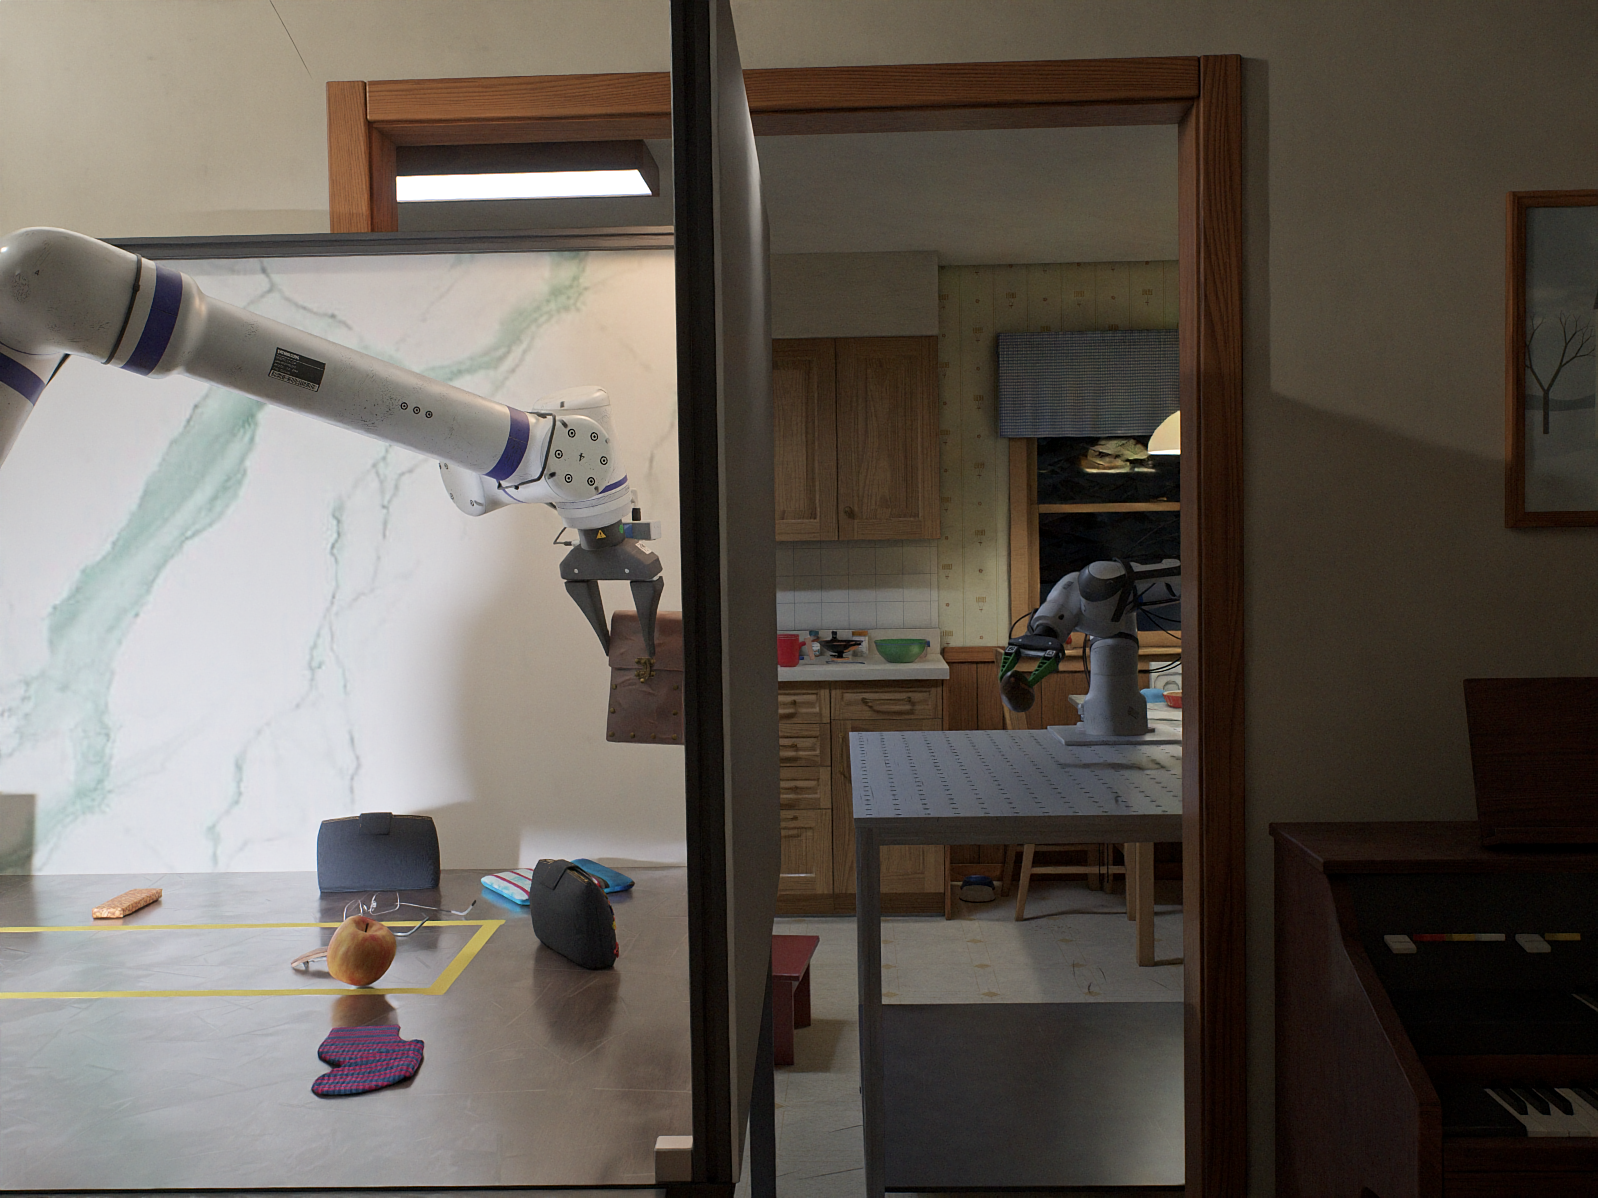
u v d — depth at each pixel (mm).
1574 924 2061
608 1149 1266
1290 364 2344
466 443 1747
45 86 2404
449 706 2349
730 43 1329
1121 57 2335
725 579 1175
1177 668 5960
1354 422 2344
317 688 2352
